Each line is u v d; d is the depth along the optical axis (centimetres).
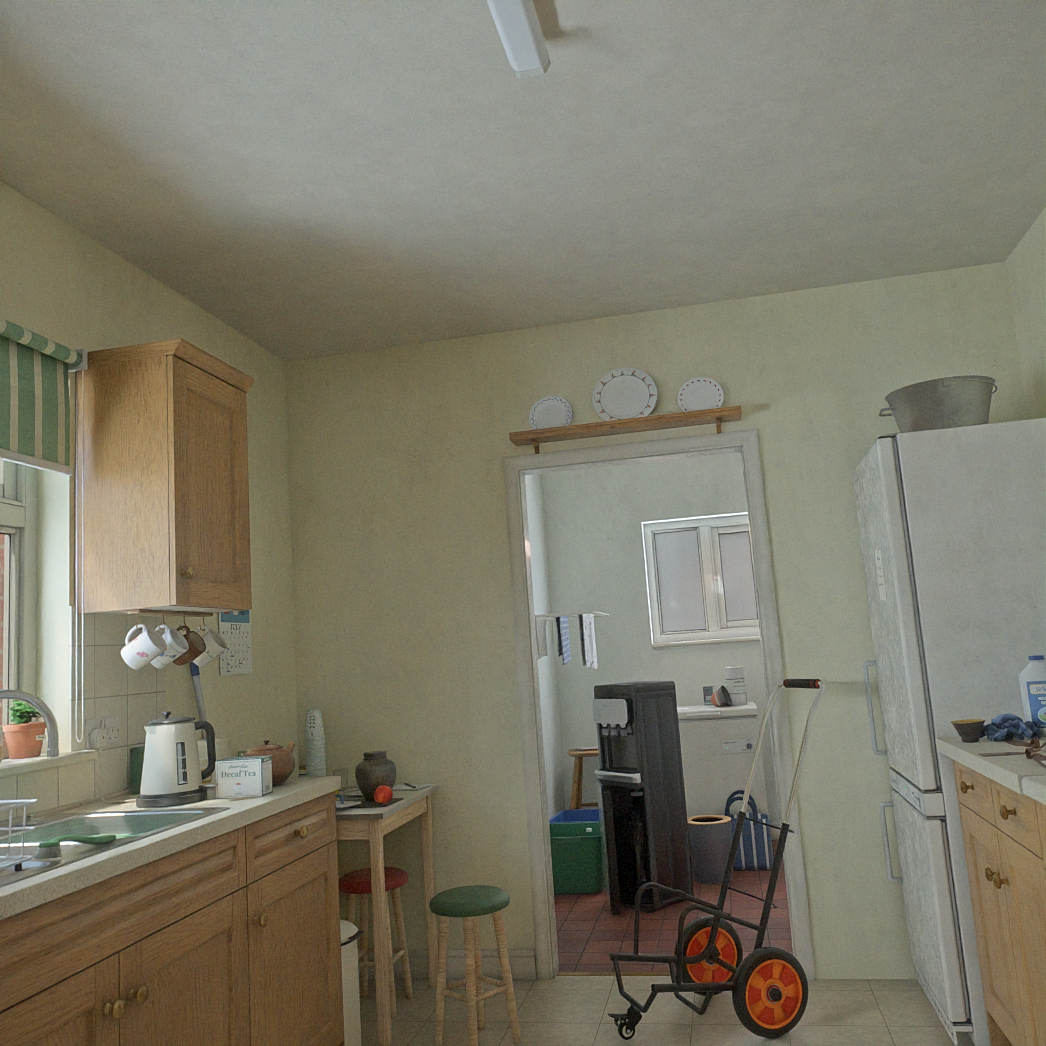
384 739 383.1
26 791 238.1
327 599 396.1
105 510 265.1
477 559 384.7
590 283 349.9
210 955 212.0
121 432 267.3
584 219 297.5
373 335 389.3
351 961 289.7
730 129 250.8
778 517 361.9
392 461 398.0
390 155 252.1
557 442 384.0
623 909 445.0
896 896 336.3
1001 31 217.1
